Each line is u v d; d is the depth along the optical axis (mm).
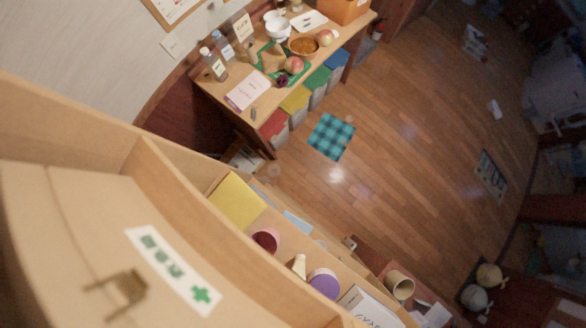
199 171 424
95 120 131
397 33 1501
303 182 1618
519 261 1579
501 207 1607
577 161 1414
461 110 1647
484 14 1731
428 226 1603
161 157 209
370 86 1651
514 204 1608
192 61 685
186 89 791
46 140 83
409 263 1591
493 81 1668
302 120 1567
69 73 263
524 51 1713
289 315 200
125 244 122
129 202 167
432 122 1639
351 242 1401
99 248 95
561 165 1619
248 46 688
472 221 1604
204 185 496
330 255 519
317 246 520
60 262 57
